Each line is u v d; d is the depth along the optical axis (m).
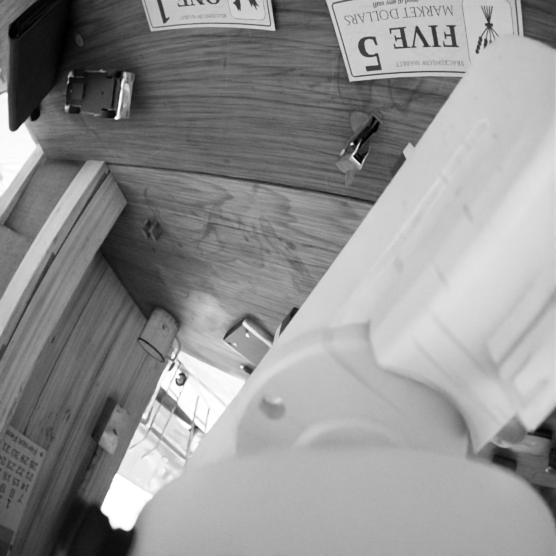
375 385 0.085
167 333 0.979
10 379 0.499
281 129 0.409
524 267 0.062
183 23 0.359
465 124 0.092
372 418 0.088
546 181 0.056
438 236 0.077
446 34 0.256
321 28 0.306
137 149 0.555
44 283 0.547
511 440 0.467
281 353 0.090
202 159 0.503
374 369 0.084
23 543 0.757
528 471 0.694
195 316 0.910
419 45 0.275
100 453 1.025
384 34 0.282
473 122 0.088
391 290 0.086
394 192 0.119
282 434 0.094
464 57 0.261
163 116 0.477
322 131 0.386
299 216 0.492
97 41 0.426
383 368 0.083
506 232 0.061
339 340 0.084
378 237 0.112
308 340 0.088
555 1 0.188
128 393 1.111
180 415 9.176
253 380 0.093
